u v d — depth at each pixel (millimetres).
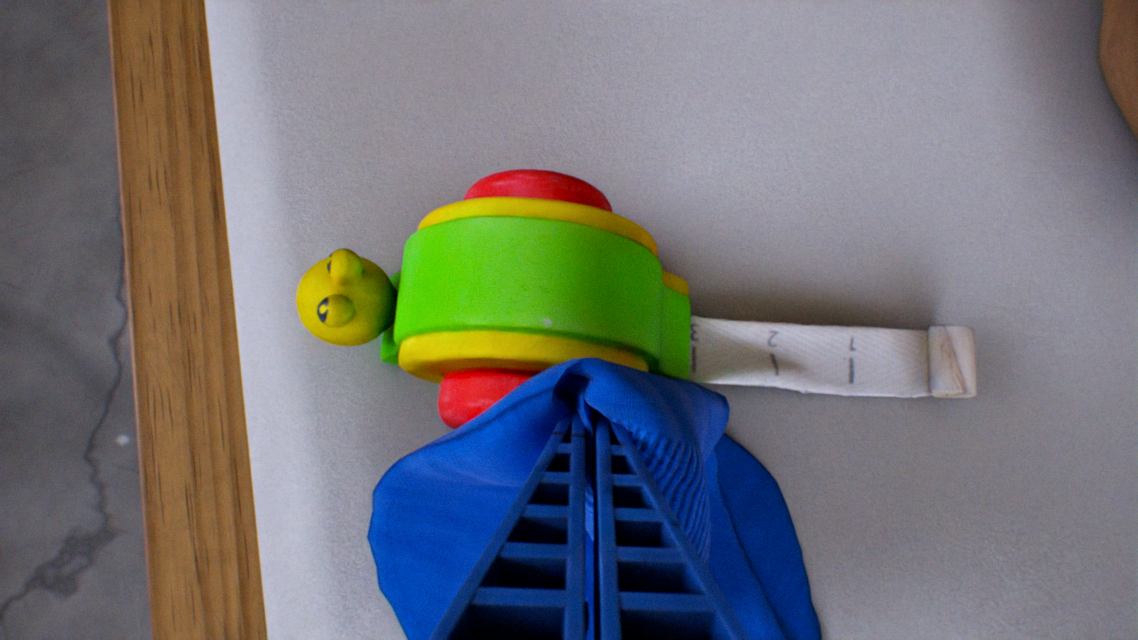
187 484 196
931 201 232
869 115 237
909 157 235
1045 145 240
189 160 215
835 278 224
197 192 213
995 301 227
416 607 190
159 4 224
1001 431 218
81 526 885
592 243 153
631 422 135
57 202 965
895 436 215
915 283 226
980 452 216
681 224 223
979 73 244
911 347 217
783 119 234
